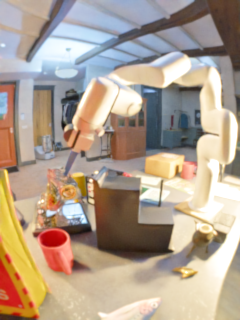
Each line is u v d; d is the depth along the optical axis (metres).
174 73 0.444
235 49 1.779
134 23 1.918
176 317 0.216
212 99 0.523
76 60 3.640
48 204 0.513
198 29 1.810
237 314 0.676
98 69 4.227
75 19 1.771
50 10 1.505
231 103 2.508
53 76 4.858
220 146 0.496
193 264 0.354
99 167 4.100
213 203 0.677
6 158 3.927
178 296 0.256
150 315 0.205
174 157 1.174
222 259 0.338
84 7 1.508
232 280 0.837
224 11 1.198
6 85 3.466
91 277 0.338
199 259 0.369
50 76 4.803
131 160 4.805
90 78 4.139
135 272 0.359
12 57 2.653
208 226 0.396
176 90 6.885
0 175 0.196
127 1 1.410
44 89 5.325
